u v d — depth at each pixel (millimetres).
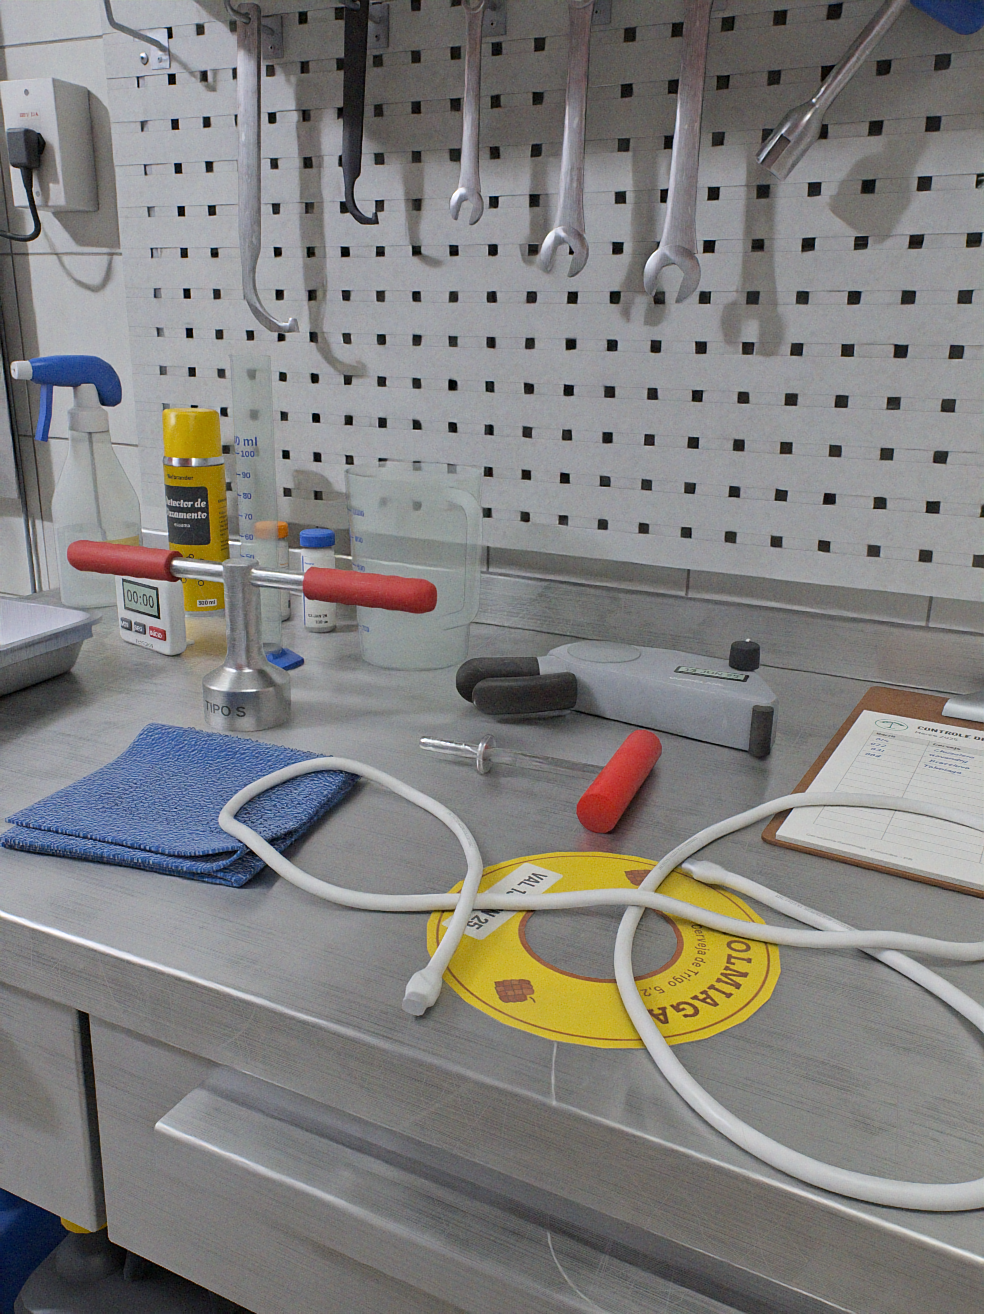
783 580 908
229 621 739
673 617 938
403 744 724
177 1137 458
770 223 814
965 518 806
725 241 832
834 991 462
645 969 474
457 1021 436
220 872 536
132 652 914
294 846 579
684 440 885
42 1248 922
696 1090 389
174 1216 528
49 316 1195
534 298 942
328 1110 461
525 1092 397
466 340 949
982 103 737
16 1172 580
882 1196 348
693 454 884
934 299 779
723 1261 389
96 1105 548
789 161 751
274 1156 446
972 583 815
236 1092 482
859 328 805
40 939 501
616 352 891
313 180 975
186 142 1024
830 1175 353
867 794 627
